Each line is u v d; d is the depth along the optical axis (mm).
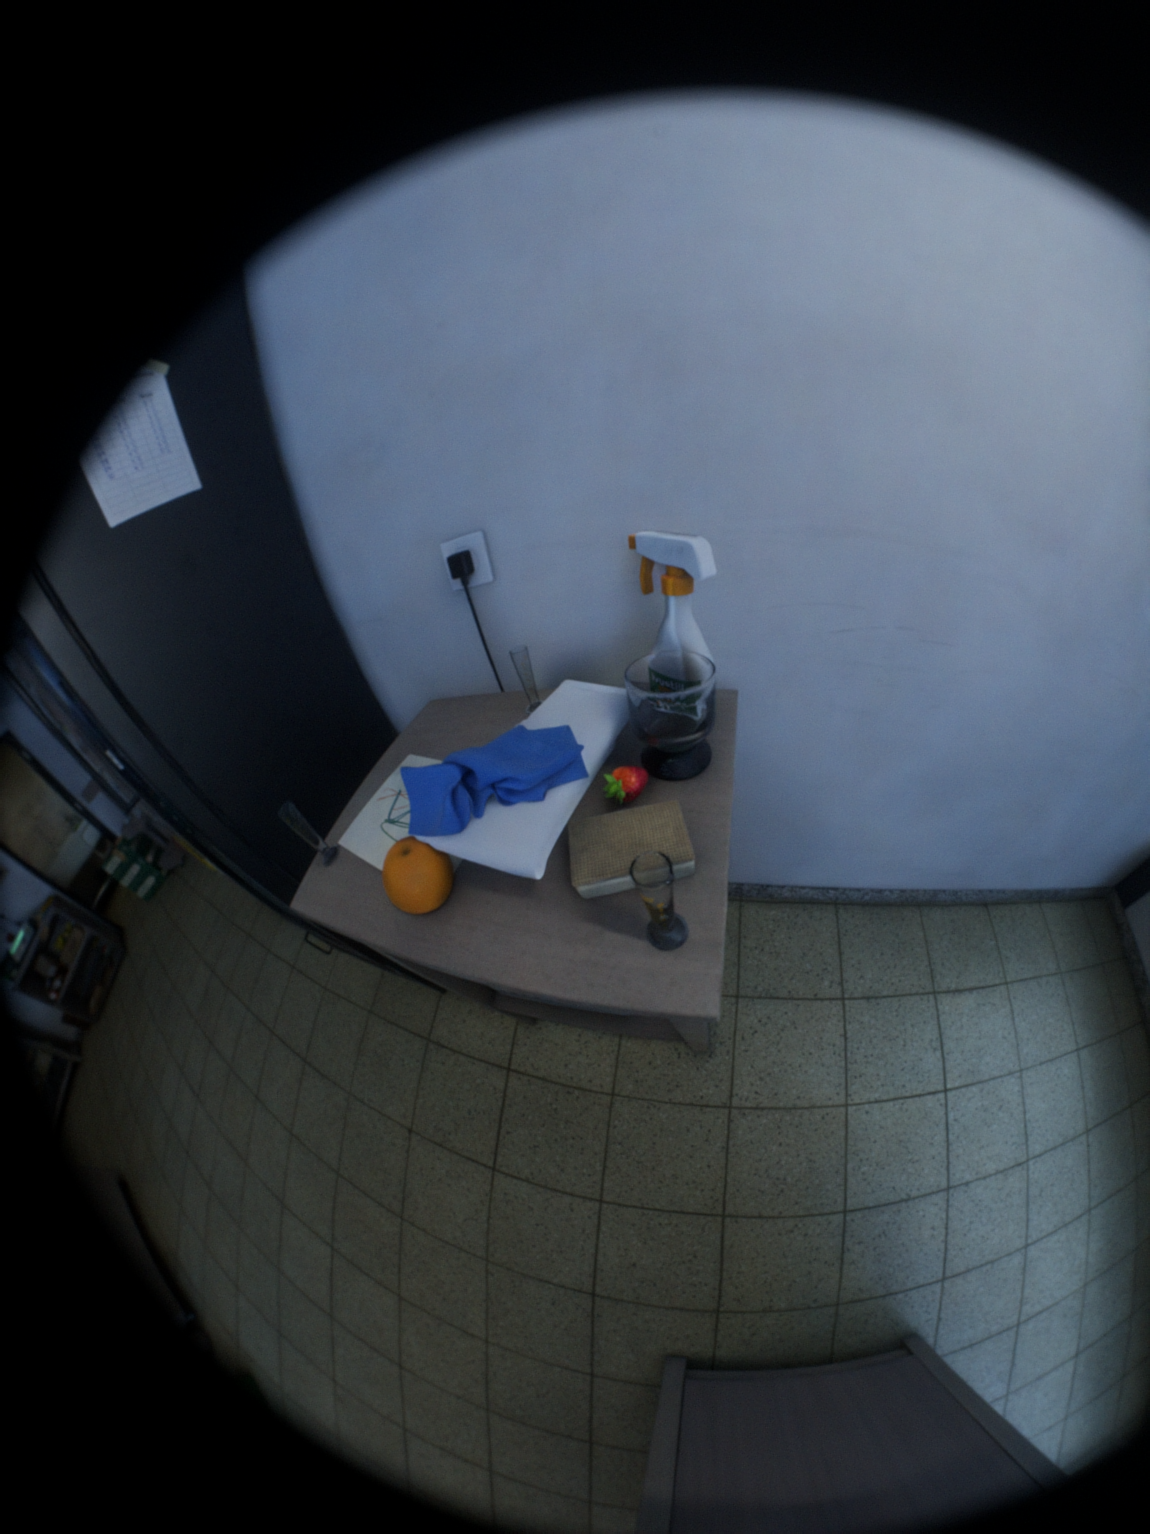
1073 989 868
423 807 241
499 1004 656
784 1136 695
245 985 633
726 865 319
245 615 191
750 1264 470
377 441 182
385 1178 446
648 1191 593
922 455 257
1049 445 183
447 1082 690
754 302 127
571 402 224
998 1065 757
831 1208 563
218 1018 483
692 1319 355
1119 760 562
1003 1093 700
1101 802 679
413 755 408
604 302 117
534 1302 328
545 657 528
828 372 194
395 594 394
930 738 614
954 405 191
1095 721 503
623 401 232
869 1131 689
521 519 344
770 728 633
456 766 242
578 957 262
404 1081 656
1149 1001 727
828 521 353
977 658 472
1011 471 235
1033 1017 832
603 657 532
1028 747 592
